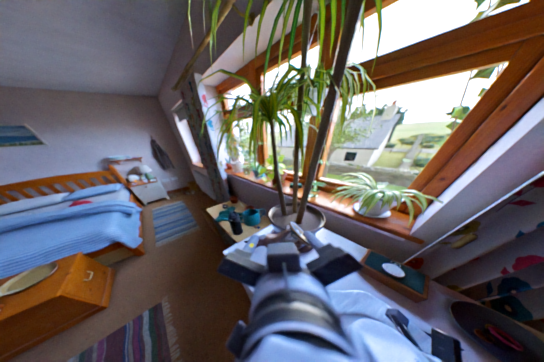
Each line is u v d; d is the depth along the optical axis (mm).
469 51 346
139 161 2617
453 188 421
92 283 1072
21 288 855
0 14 741
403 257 543
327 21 510
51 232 1258
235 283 1178
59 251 1107
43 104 1757
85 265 1108
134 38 979
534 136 258
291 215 531
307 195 381
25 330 818
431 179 512
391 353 156
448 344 199
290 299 86
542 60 294
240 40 648
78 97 1886
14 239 1194
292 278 109
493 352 273
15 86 1592
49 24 821
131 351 834
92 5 727
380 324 187
